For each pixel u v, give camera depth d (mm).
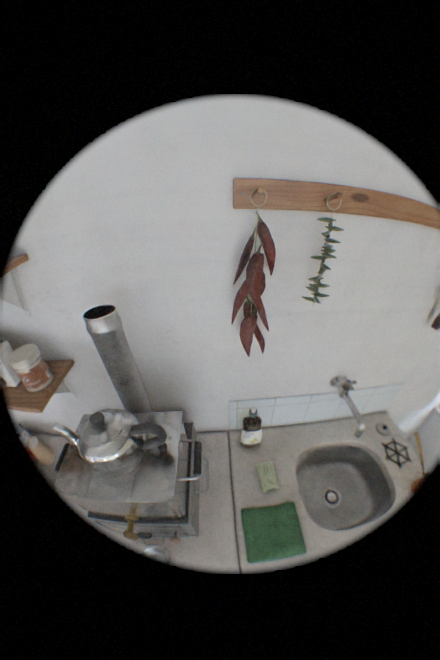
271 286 551
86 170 360
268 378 747
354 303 605
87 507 384
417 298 616
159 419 496
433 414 1068
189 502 479
